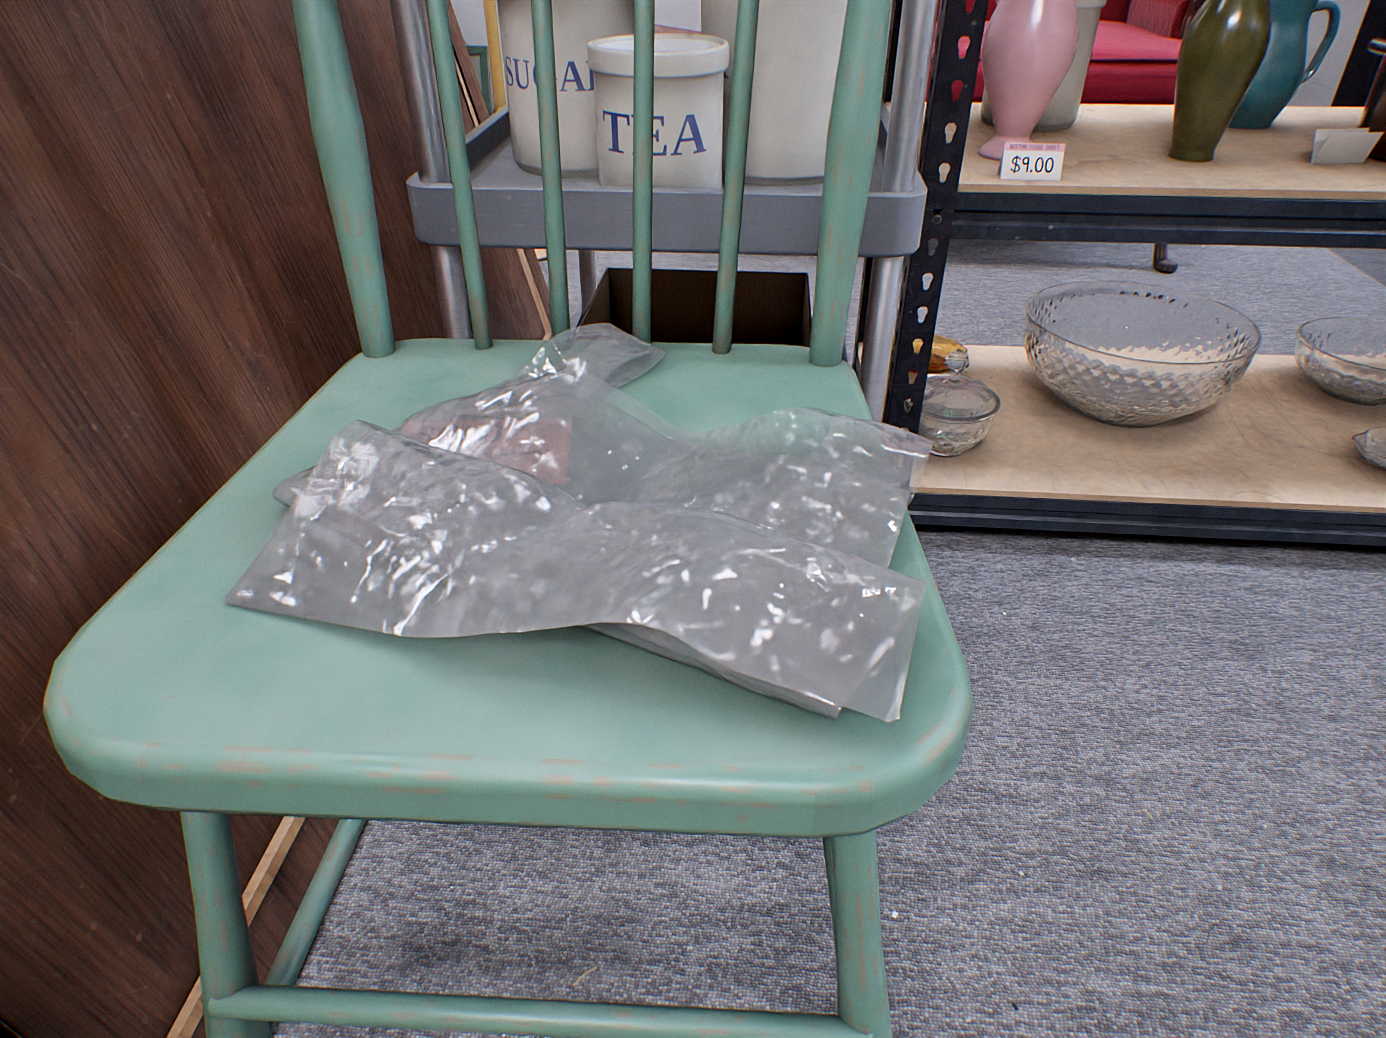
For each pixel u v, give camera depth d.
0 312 0.555
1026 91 0.961
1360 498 1.117
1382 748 0.919
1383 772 0.893
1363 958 0.737
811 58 0.762
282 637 0.389
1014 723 0.948
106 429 0.619
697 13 2.618
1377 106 0.988
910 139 0.679
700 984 0.722
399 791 0.334
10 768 0.517
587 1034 0.465
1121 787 0.880
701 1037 0.462
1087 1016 0.700
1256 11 0.908
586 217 0.723
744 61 0.555
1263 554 1.189
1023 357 1.462
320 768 0.334
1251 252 2.195
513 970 0.732
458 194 0.595
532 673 0.370
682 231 0.722
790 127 0.791
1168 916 0.768
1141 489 1.136
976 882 0.795
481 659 0.377
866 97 0.539
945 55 0.867
